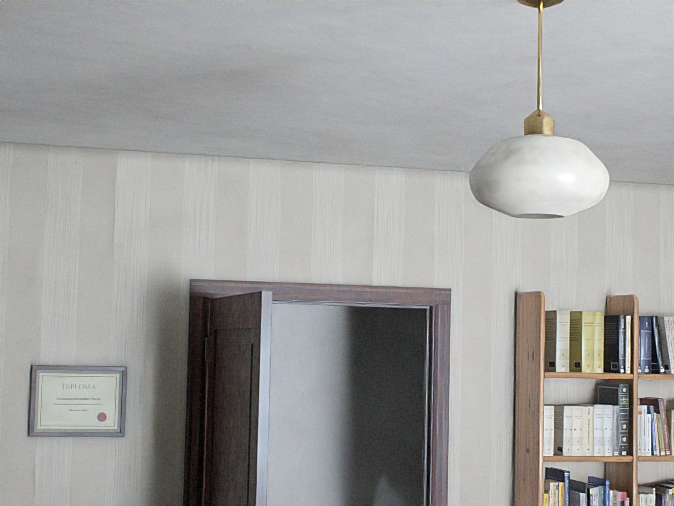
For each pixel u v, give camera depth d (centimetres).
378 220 524.5
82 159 492.9
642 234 557.7
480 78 349.9
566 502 512.7
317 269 516.0
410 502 651.2
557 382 542.0
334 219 519.4
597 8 275.7
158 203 499.9
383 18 288.3
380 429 649.3
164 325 497.5
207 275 503.4
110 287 492.7
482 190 254.9
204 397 499.9
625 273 554.2
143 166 499.2
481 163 255.4
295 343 639.9
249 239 509.1
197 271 502.4
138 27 301.8
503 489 532.1
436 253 530.6
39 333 484.2
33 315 484.0
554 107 389.2
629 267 554.9
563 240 547.0
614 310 541.4
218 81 362.1
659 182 555.1
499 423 533.5
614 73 339.7
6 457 478.0
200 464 496.7
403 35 303.6
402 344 655.5
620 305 536.5
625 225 555.7
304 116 414.6
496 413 533.4
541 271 543.2
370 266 522.3
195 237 503.1
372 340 651.2
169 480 494.1
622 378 522.4
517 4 274.0
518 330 533.6
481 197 257.2
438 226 531.6
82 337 488.5
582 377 517.3
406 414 653.6
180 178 503.0
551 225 545.9
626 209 556.3
